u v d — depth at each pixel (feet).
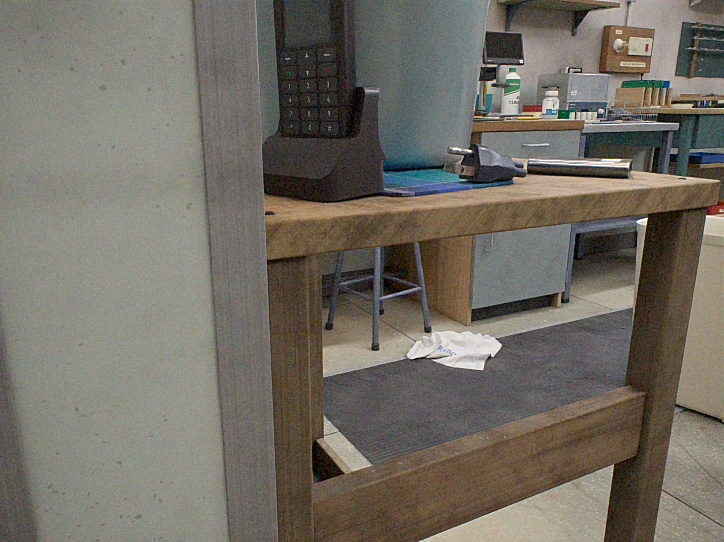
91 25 0.671
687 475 4.496
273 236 0.971
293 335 1.048
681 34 10.874
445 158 1.684
